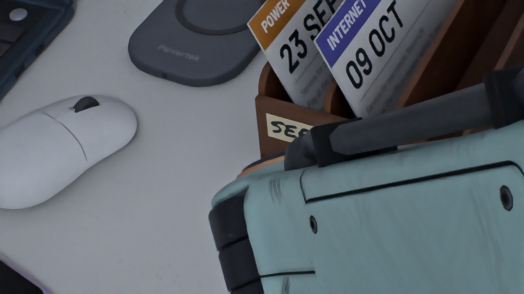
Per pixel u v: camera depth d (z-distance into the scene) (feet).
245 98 2.848
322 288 0.979
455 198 0.747
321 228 0.958
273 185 1.046
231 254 1.132
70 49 3.022
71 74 2.956
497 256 0.711
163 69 2.889
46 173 2.584
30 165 2.580
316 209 0.960
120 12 3.109
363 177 0.877
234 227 1.125
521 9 2.970
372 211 0.866
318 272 0.980
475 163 0.723
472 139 0.728
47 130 2.632
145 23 3.013
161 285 2.479
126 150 2.758
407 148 0.926
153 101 2.865
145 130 2.799
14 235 2.604
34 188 2.578
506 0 2.986
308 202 0.977
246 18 2.995
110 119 2.689
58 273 2.521
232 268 1.134
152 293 2.467
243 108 2.825
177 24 3.000
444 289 0.785
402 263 0.837
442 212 0.767
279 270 1.065
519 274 0.691
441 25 2.802
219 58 2.899
